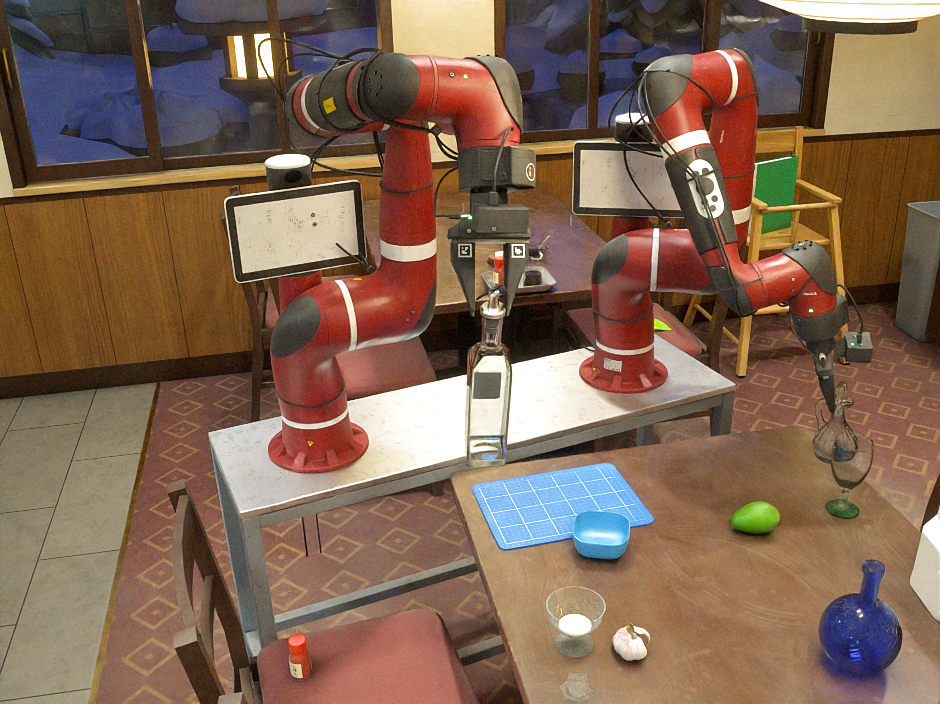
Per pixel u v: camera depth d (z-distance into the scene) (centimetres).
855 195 423.1
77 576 274.1
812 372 384.0
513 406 207.6
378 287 172.4
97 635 250.5
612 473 185.7
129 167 357.5
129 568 277.2
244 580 215.1
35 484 321.1
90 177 357.6
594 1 371.4
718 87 168.9
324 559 279.3
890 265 443.1
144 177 356.6
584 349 234.0
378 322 171.6
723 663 137.6
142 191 358.4
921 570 147.9
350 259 177.5
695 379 217.2
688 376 218.7
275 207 167.6
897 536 164.3
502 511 174.8
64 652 244.6
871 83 401.4
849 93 401.3
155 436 350.0
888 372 382.0
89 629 252.8
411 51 357.2
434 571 240.4
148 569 276.6
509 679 232.7
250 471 185.6
